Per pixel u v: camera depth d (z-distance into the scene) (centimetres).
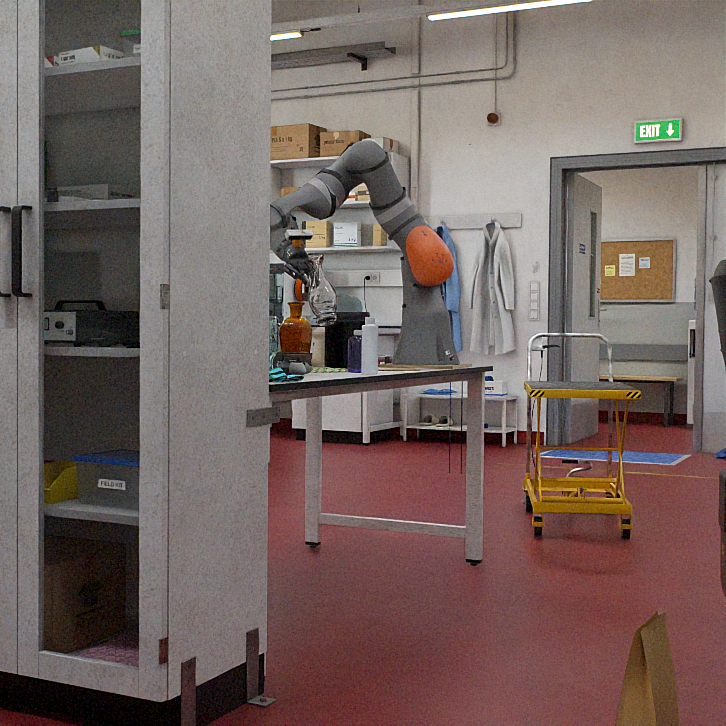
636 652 210.5
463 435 864.2
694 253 1019.9
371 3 891.3
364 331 324.9
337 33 905.5
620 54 803.5
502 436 818.8
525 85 835.8
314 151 890.8
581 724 247.5
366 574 395.1
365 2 893.6
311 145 886.6
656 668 211.9
